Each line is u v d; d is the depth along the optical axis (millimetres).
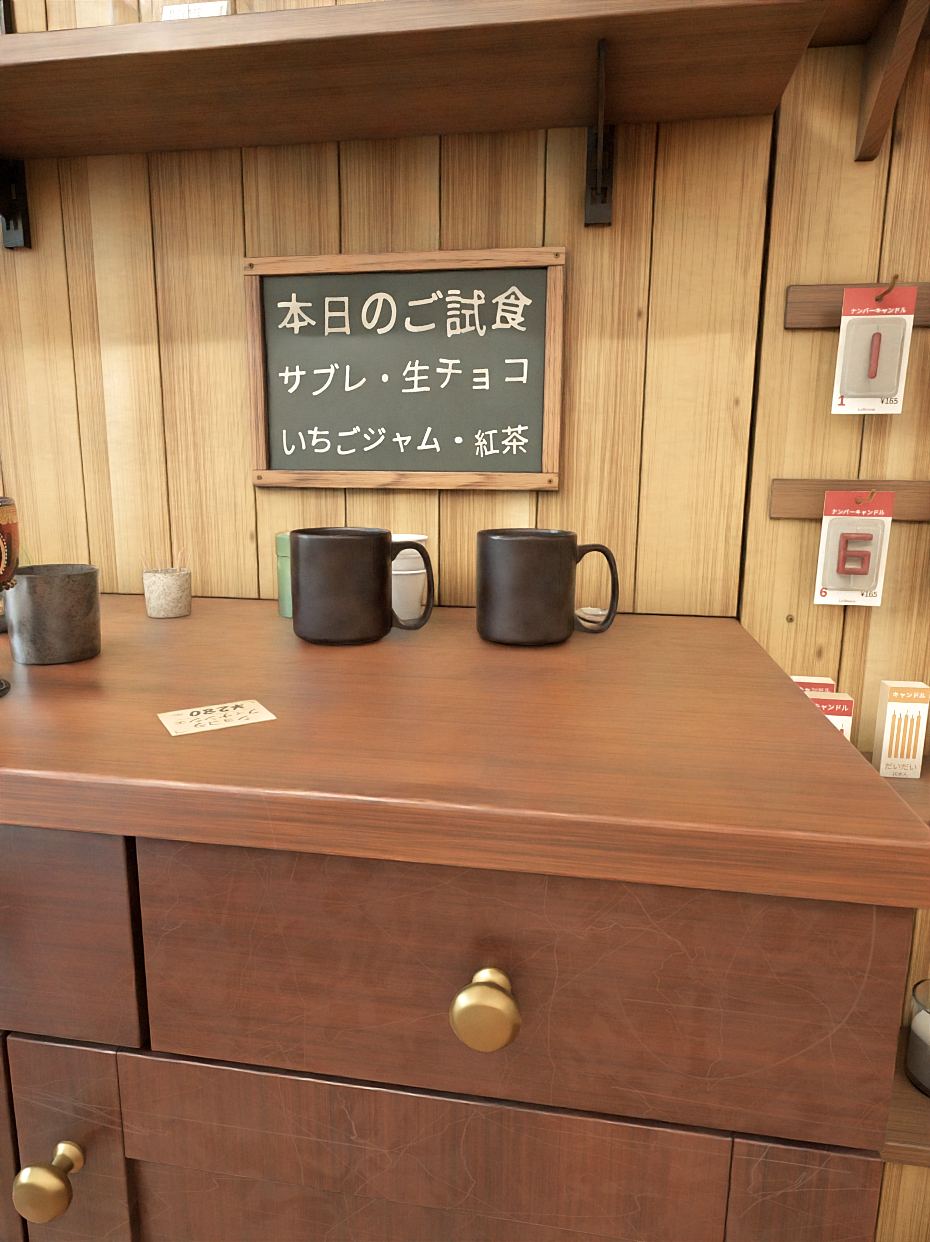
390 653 651
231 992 419
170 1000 427
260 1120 432
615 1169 400
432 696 531
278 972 412
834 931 359
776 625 819
